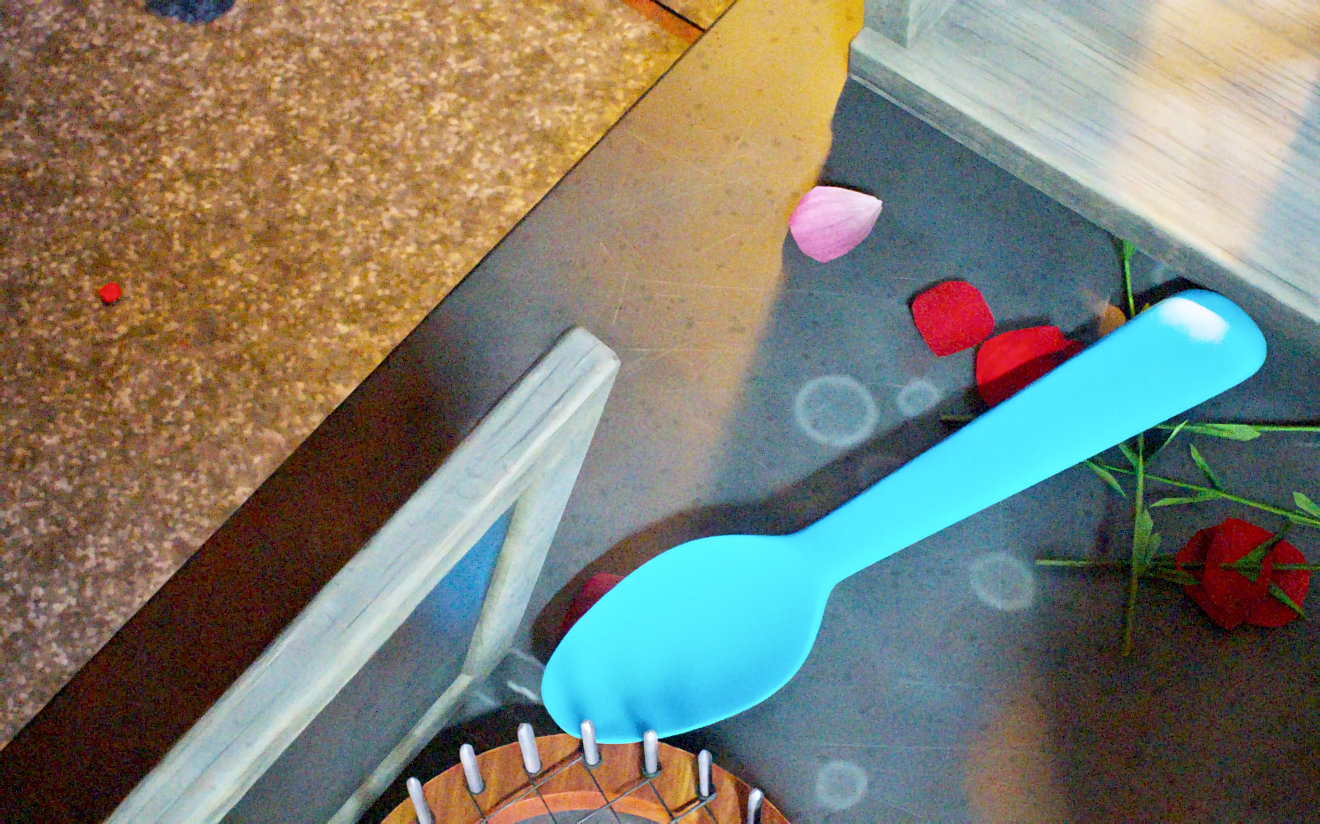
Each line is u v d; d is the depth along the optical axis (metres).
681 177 0.504
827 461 0.471
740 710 0.436
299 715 0.302
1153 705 0.445
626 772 0.432
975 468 0.458
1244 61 0.500
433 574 0.313
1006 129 0.493
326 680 0.304
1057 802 0.436
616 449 0.473
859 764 0.441
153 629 0.457
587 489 0.469
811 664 0.450
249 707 0.300
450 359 0.484
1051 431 0.463
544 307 0.489
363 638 0.306
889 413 0.476
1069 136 0.492
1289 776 0.438
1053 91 0.498
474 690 0.447
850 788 0.439
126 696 0.450
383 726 0.396
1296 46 0.502
